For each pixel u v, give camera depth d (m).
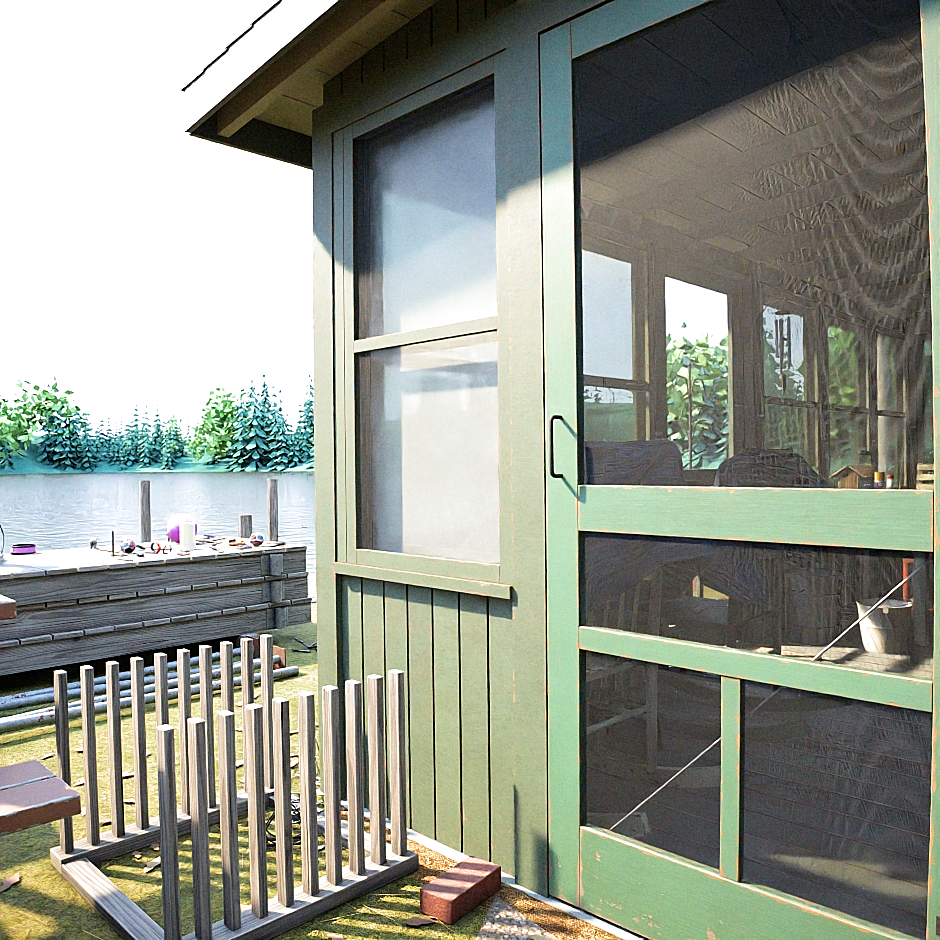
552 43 1.796
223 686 2.305
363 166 2.302
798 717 3.100
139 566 3.945
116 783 2.059
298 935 1.694
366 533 2.309
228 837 1.637
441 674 2.105
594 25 1.714
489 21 1.930
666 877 1.615
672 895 1.605
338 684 2.397
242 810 2.296
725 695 1.527
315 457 2.455
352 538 2.341
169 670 3.796
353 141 2.325
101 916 1.755
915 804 1.292
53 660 3.638
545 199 1.817
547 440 1.822
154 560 3.990
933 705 1.267
